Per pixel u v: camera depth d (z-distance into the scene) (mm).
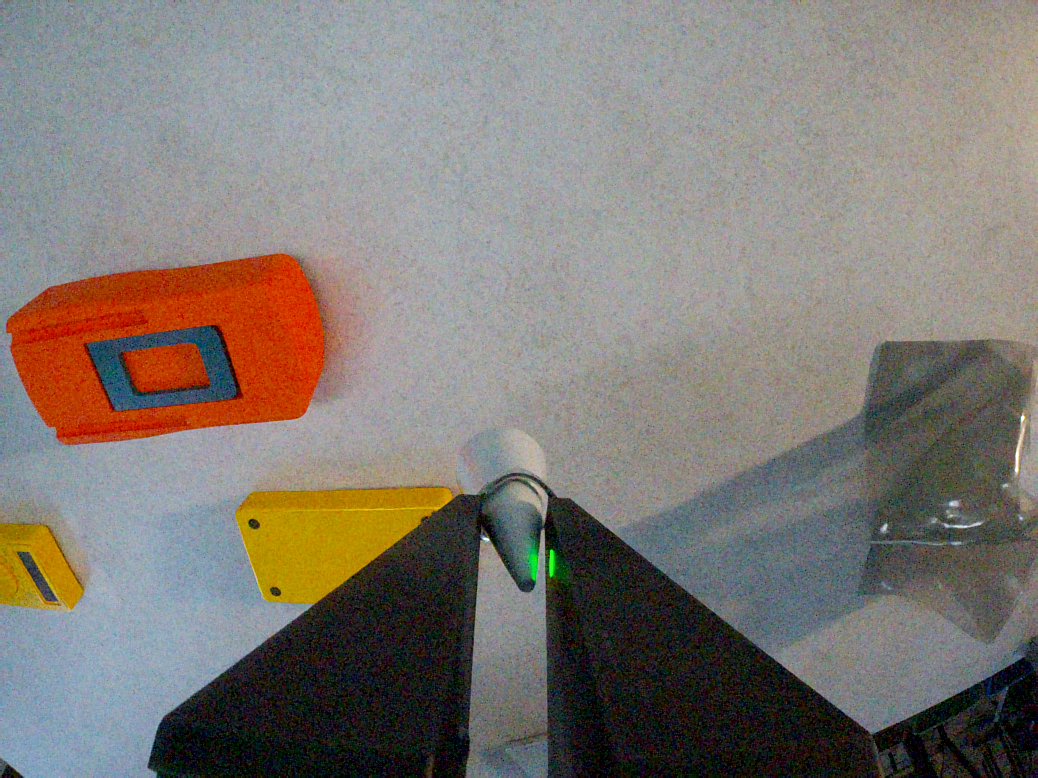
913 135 248
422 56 232
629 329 294
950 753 2183
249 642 394
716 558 367
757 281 284
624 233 272
